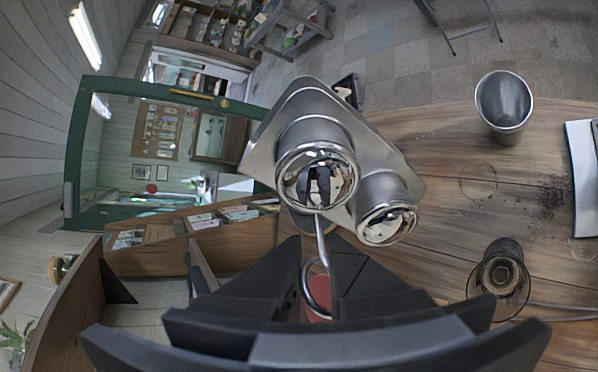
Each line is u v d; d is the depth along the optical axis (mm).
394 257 472
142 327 427
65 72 953
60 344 129
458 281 340
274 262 88
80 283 282
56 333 131
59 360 106
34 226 630
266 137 125
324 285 524
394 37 1411
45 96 761
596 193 116
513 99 215
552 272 184
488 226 307
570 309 127
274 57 3191
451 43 1032
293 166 102
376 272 71
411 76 1318
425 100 1241
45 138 913
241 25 3372
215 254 816
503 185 287
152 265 665
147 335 405
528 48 596
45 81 692
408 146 463
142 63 2688
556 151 195
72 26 687
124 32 2072
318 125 115
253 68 3948
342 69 1904
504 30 696
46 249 522
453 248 361
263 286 68
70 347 156
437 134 404
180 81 5176
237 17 3256
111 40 1730
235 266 873
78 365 155
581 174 146
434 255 393
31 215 725
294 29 2350
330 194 109
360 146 130
